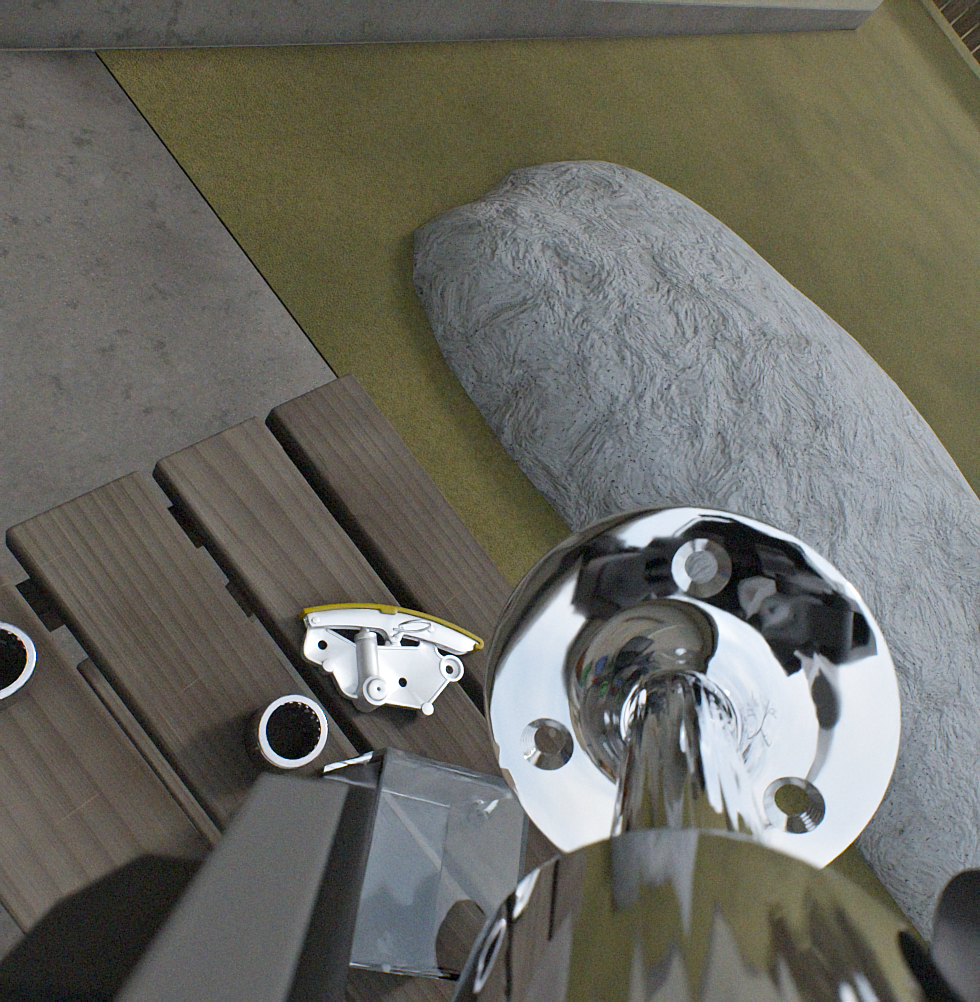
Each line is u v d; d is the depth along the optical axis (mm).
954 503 1537
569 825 127
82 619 322
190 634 345
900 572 1422
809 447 1350
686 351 1313
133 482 359
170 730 323
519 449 1300
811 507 1335
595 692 123
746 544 118
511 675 129
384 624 393
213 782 324
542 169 1638
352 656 378
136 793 306
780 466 1320
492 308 1300
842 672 115
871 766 114
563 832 127
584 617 125
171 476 371
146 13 1170
